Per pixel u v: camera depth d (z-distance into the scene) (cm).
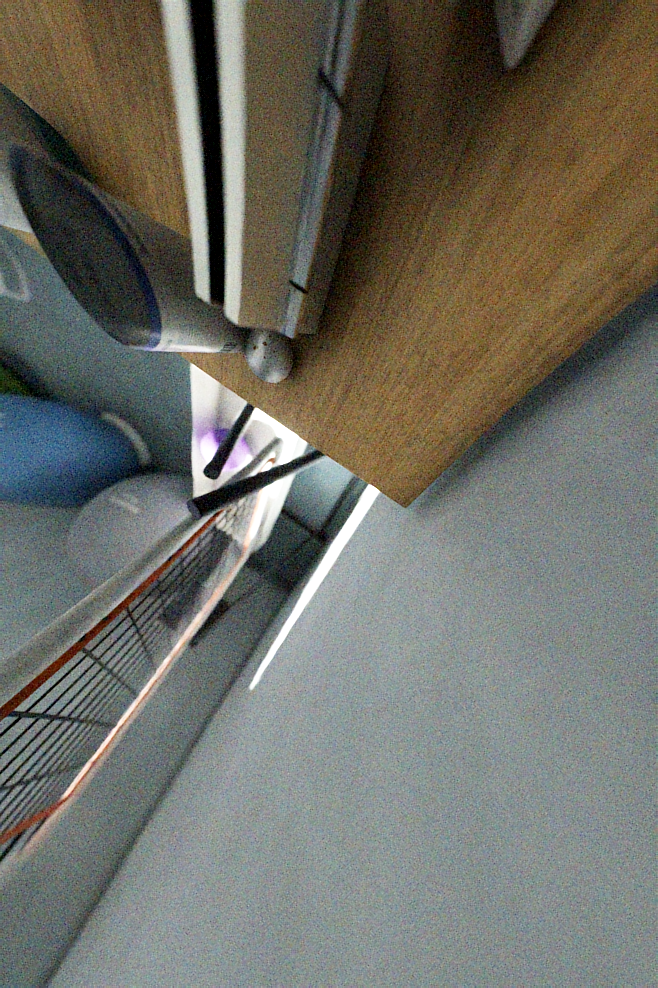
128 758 119.8
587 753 6.4
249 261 11.6
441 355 17.5
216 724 88.4
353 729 14.0
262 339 18.6
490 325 15.9
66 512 172.7
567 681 7.1
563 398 15.8
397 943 8.2
